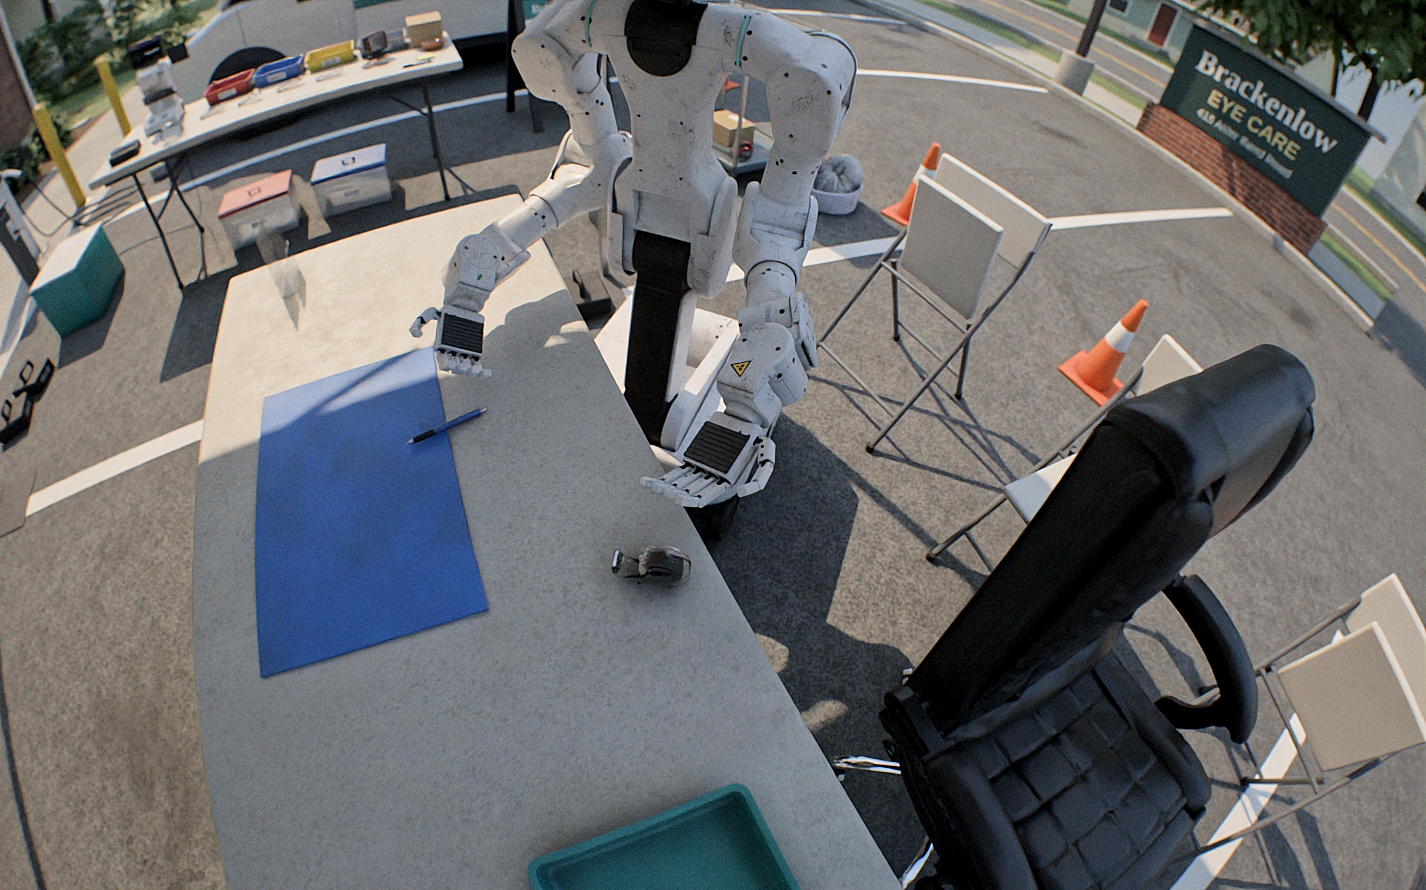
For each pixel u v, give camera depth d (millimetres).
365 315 1022
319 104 1928
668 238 1063
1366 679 773
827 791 617
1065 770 807
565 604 729
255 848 476
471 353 903
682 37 702
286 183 2353
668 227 1034
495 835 548
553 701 652
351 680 627
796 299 794
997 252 1606
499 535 777
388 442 844
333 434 842
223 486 761
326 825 515
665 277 1118
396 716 611
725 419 773
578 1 722
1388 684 711
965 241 1539
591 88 906
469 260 890
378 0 2979
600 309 2149
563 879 527
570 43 761
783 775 626
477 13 3423
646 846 560
